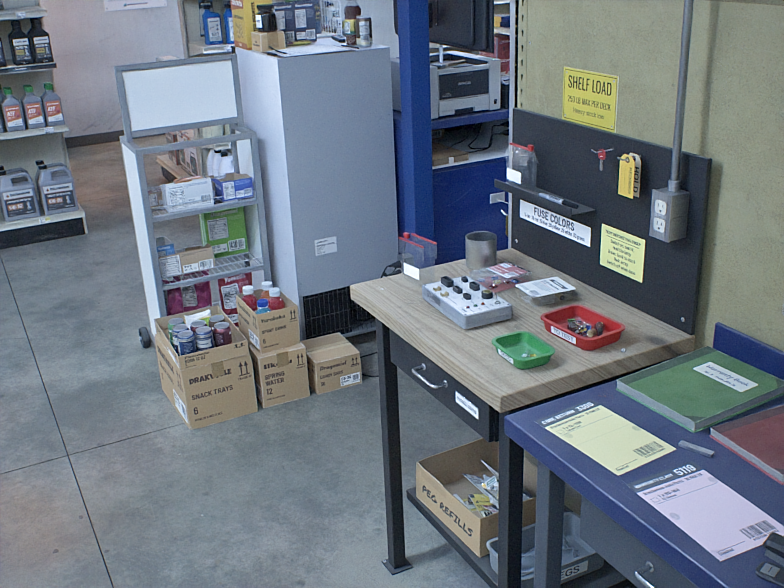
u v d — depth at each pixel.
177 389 3.446
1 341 4.245
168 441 3.346
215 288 4.768
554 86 2.249
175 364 3.373
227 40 5.360
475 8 3.403
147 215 3.558
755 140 1.729
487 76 3.742
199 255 3.801
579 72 2.149
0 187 5.423
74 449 3.319
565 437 1.596
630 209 2.047
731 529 1.339
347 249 3.817
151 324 3.985
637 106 1.999
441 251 3.899
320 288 3.817
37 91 5.722
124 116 3.541
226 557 2.710
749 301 1.829
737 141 1.768
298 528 2.828
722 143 1.804
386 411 2.416
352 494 2.987
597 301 2.156
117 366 3.948
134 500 3.003
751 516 1.366
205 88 3.666
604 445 1.566
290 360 3.530
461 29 3.485
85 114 8.102
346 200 3.737
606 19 2.028
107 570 2.684
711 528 1.342
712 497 1.414
